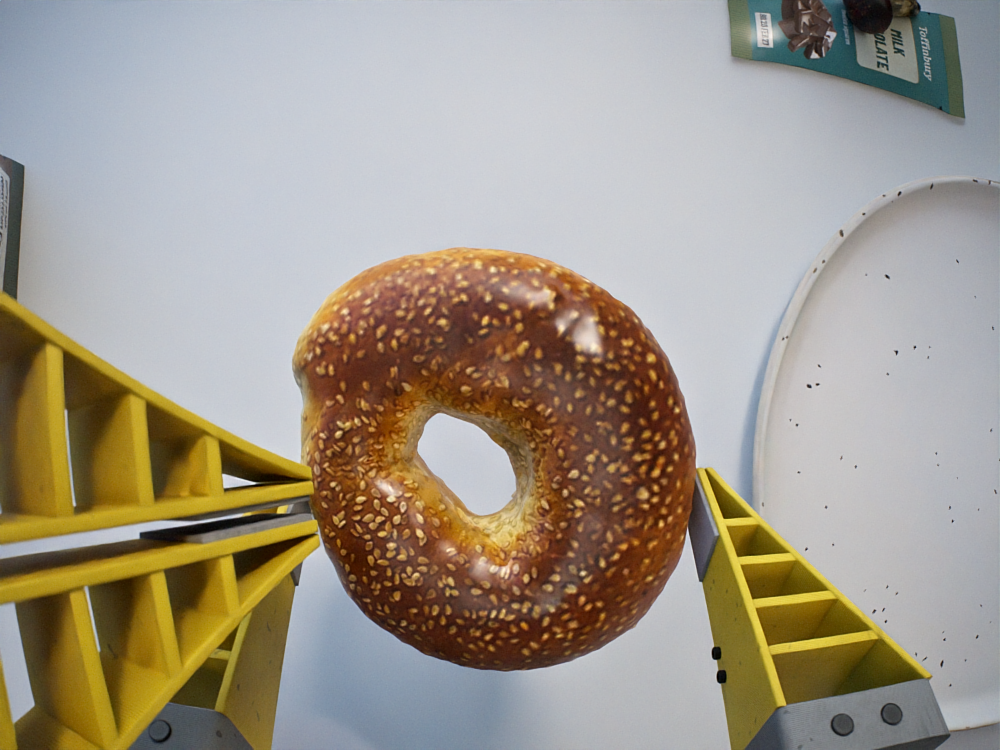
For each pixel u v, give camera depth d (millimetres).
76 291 311
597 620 146
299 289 313
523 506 152
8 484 68
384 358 145
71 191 312
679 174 316
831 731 96
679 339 314
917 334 307
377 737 309
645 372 145
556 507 146
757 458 295
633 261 315
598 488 143
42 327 59
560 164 315
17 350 64
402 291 145
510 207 315
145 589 70
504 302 143
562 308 144
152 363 311
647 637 311
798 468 305
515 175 315
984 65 321
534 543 148
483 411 148
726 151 317
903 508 305
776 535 138
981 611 305
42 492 61
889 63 309
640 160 316
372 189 314
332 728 308
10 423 67
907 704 98
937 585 305
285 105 314
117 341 311
